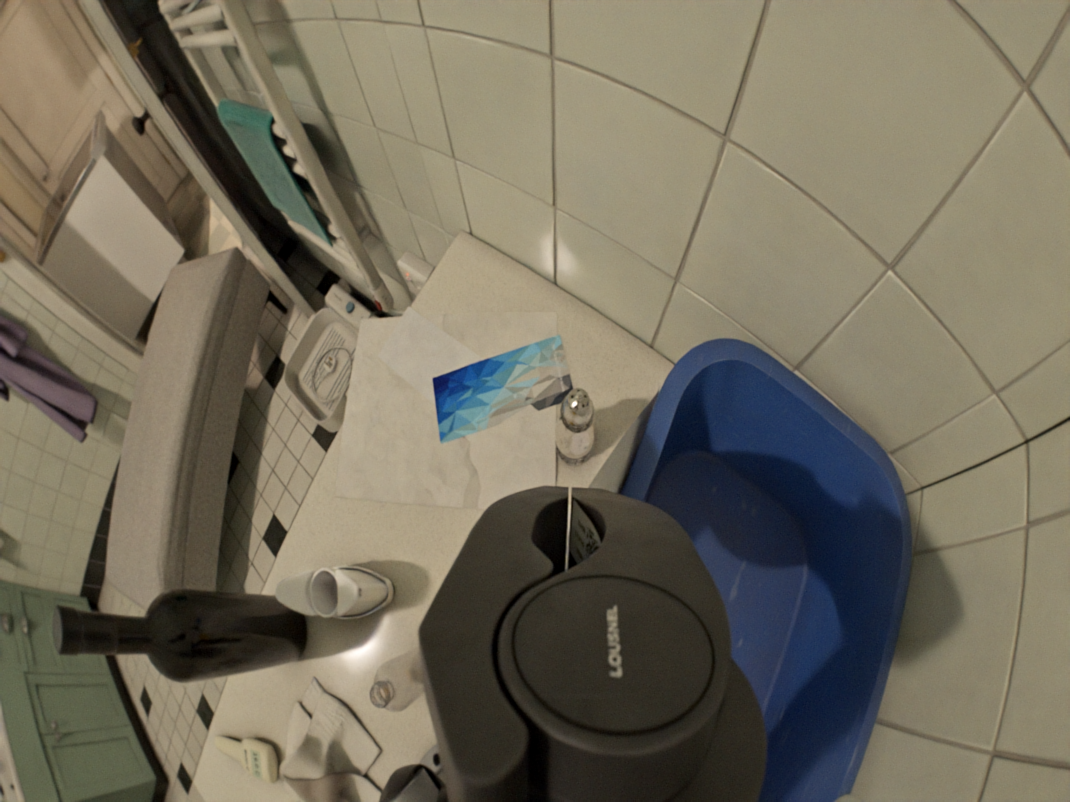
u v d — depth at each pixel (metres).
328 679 0.385
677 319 0.417
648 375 0.474
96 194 0.899
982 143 0.094
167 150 1.762
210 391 1.042
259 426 1.358
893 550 0.263
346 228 0.670
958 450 0.226
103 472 1.104
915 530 0.285
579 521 0.129
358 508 0.445
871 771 0.203
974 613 0.165
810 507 0.378
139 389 0.958
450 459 0.456
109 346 1.016
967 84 0.084
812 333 0.295
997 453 0.185
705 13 0.173
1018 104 0.063
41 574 0.729
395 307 1.156
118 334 1.080
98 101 1.063
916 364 0.223
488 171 0.422
